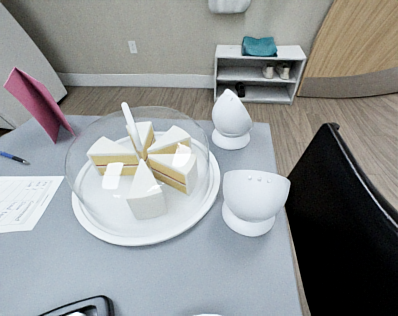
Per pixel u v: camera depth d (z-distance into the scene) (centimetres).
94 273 34.0
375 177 140.6
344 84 200.7
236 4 169.8
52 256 36.1
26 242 38.1
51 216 41.5
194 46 203.7
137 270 34.2
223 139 52.5
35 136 59.6
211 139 56.3
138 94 228.6
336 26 172.1
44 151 55.1
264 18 180.9
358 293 31.9
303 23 181.9
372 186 33.0
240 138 52.3
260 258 34.9
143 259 35.4
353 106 200.3
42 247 37.3
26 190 46.1
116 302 31.1
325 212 40.5
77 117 65.7
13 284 33.9
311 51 183.8
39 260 35.8
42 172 49.9
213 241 37.1
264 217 32.0
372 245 30.1
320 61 188.0
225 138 52.3
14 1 207.7
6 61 177.5
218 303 30.6
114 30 201.5
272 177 30.2
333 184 39.1
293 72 198.2
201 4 178.9
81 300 29.5
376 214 30.2
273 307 30.0
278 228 38.4
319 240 41.1
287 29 184.9
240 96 206.8
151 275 33.6
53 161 52.4
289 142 167.5
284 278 32.6
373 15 170.9
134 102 217.3
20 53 186.2
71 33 210.4
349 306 33.3
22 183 47.5
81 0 192.5
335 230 37.0
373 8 168.8
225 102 46.7
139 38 203.7
